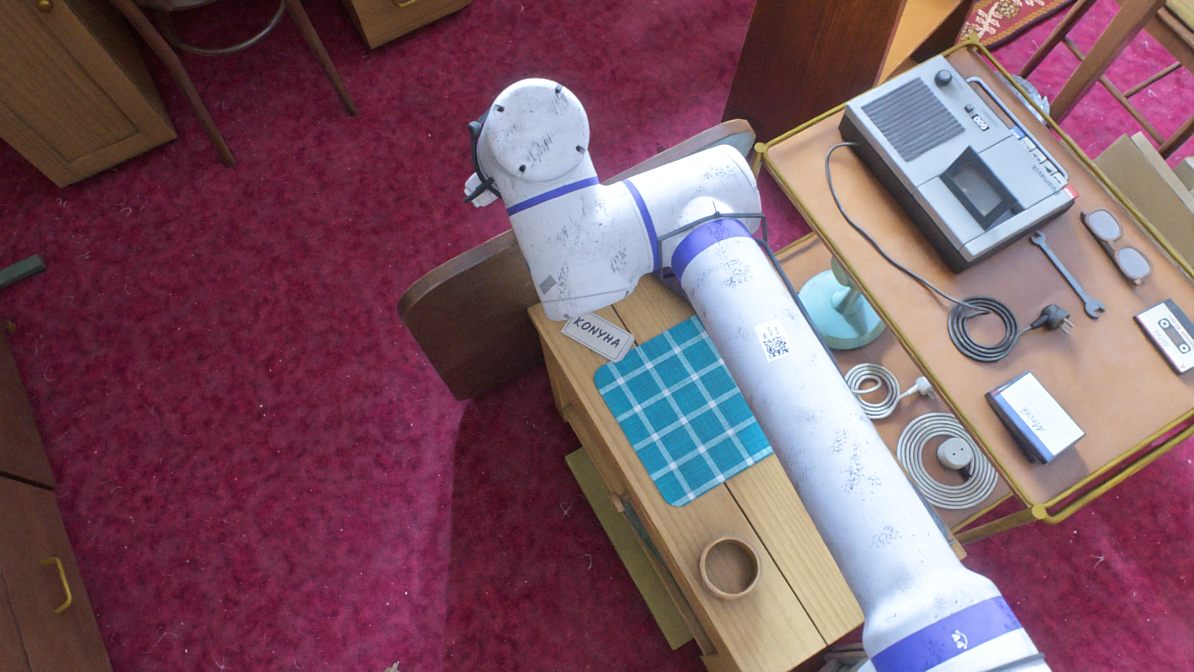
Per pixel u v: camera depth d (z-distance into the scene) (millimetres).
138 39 2300
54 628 1448
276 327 1981
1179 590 1732
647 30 2281
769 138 2054
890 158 1233
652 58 2247
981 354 1182
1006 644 594
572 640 1717
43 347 1973
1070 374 1175
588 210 827
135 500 1837
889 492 668
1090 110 2163
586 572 1765
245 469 1858
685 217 832
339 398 1914
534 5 2319
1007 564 1756
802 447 705
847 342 1696
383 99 2213
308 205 2100
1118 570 1748
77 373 1948
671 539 1248
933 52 2044
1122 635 1702
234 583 1769
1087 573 1747
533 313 1385
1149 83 1944
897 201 1271
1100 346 1189
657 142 2150
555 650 1710
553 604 1743
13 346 1975
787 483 1275
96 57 1813
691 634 1676
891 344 1720
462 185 2114
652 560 1655
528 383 1920
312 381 1930
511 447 1866
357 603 1750
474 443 1871
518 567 1771
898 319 1209
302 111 2204
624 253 835
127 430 1895
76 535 1812
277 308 1999
